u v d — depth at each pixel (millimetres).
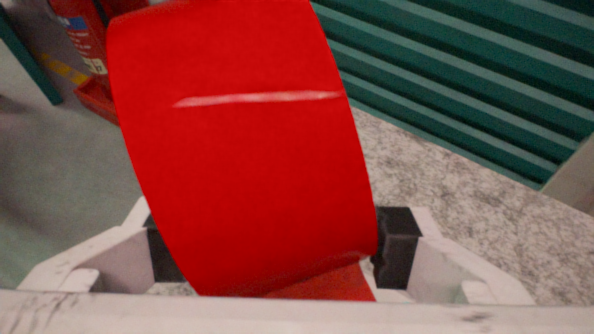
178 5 93
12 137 1412
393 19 756
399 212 110
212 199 81
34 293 66
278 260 92
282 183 82
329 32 890
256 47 82
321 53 81
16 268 1154
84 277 79
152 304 65
